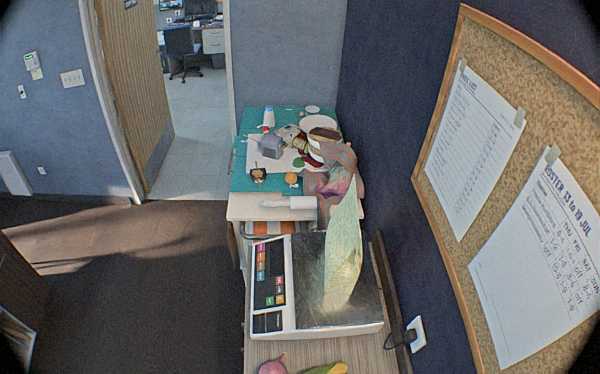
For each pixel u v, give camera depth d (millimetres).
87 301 1588
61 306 1501
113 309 1591
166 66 4271
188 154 2825
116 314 1569
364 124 1217
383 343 779
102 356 1322
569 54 227
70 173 2033
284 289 829
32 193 2120
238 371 1417
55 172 2011
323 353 759
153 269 1873
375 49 1020
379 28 955
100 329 1460
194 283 1832
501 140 386
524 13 294
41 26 1187
